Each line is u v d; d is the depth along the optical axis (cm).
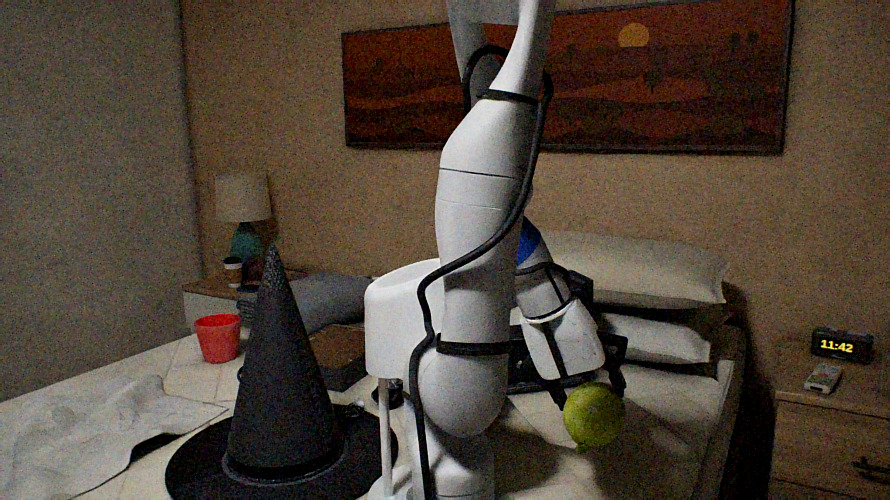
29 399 124.6
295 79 240.6
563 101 187.4
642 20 172.4
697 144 170.9
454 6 60.5
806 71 157.6
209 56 261.4
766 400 176.1
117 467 102.8
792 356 157.1
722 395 130.5
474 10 60.1
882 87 150.4
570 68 184.6
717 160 171.6
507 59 59.7
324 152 239.7
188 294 233.6
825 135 158.0
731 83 164.2
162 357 152.7
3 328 215.5
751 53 160.6
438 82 207.1
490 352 62.1
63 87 226.4
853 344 151.7
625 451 106.9
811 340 157.8
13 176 214.3
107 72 240.3
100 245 243.8
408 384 67.6
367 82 221.0
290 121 245.5
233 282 228.9
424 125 212.6
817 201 161.4
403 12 212.1
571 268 144.4
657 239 183.4
